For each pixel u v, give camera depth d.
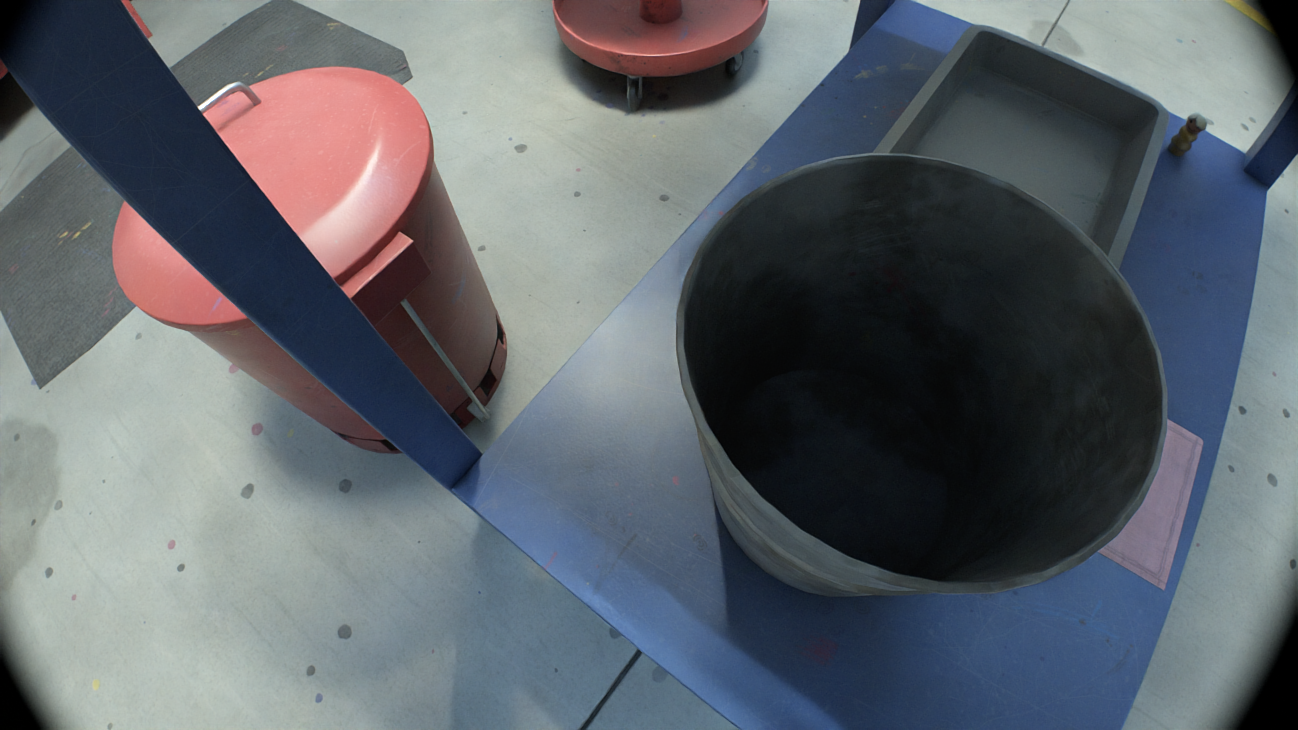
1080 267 0.349
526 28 1.213
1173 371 0.557
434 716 0.633
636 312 0.630
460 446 0.528
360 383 0.383
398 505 0.751
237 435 0.811
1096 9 1.166
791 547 0.324
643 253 0.916
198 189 0.237
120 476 0.791
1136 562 0.476
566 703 0.634
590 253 0.922
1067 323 0.369
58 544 0.745
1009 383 0.432
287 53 1.235
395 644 0.672
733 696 0.456
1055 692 0.436
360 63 1.190
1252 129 0.984
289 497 0.764
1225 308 0.587
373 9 1.298
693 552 0.511
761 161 0.721
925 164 0.377
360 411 0.397
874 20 0.888
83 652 0.673
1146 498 0.501
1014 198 0.364
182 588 0.712
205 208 0.244
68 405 0.853
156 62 0.198
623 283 0.892
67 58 0.172
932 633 0.467
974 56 0.763
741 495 0.323
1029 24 1.142
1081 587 0.472
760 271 0.434
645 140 1.032
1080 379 0.361
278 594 0.704
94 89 0.185
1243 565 0.636
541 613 0.681
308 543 0.734
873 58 0.803
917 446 0.536
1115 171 0.680
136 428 0.826
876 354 0.540
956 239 0.411
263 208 0.267
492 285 0.905
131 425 0.829
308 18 1.297
